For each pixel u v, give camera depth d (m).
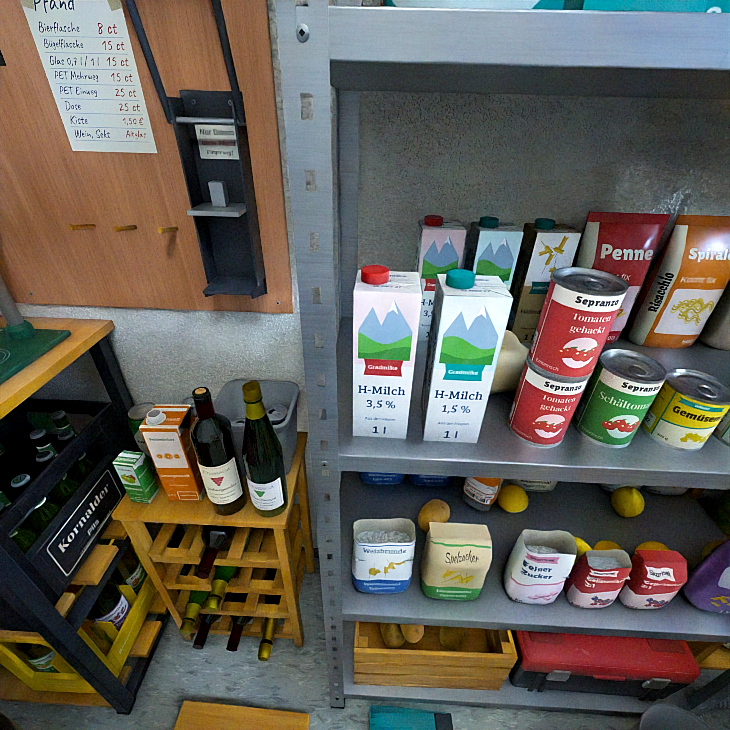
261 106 0.612
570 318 0.411
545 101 0.603
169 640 1.129
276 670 1.074
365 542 0.720
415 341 0.431
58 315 0.855
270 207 0.696
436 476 0.945
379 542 0.720
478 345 0.427
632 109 0.604
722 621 0.724
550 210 0.690
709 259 0.642
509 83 0.404
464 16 0.254
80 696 0.979
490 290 0.411
